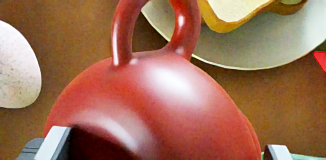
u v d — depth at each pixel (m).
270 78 0.575
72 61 0.548
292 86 0.577
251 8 0.533
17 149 0.525
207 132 0.212
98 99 0.225
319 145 0.570
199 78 0.227
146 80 0.221
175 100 0.215
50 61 0.544
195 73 0.229
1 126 0.526
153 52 0.242
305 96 0.577
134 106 0.215
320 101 0.579
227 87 0.567
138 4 0.229
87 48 0.552
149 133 0.211
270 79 0.575
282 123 0.568
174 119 0.211
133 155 0.213
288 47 0.562
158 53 0.240
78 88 0.235
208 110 0.216
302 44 0.563
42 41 0.547
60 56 0.547
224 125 0.217
